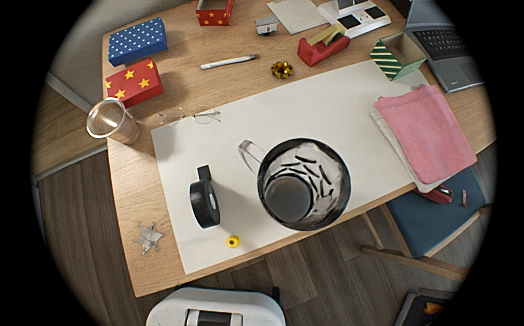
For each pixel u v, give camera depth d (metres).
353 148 0.431
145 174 0.420
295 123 0.449
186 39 0.528
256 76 0.488
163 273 0.364
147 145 0.439
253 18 0.548
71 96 0.697
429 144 0.403
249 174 0.417
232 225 0.388
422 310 0.934
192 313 0.665
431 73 0.492
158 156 0.430
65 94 0.675
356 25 0.509
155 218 0.394
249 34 0.529
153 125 0.453
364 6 0.535
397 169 0.416
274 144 0.435
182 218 0.393
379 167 0.418
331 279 1.009
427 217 0.650
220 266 0.368
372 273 1.011
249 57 0.494
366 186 0.407
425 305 0.931
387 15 0.527
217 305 0.660
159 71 0.498
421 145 0.405
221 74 0.491
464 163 0.391
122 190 0.410
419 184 0.393
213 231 0.385
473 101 0.469
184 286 0.903
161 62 0.507
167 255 0.374
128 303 0.972
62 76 0.613
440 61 0.486
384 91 0.472
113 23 0.550
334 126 0.446
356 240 1.063
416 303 0.949
